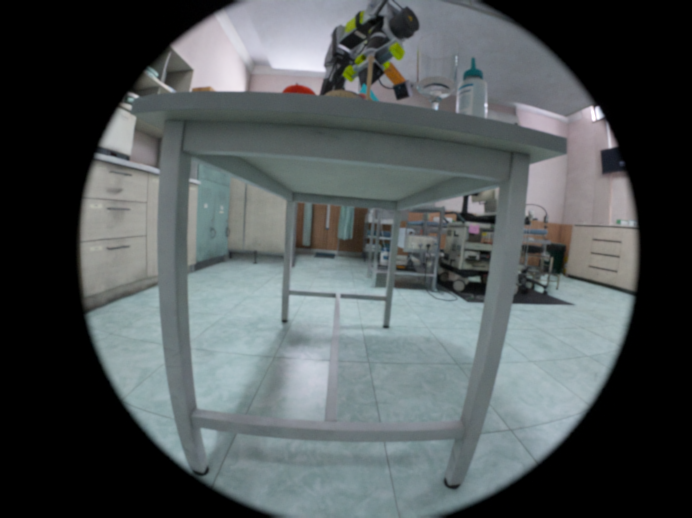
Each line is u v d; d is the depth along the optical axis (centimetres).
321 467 52.0
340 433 43.5
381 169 62.6
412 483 48.8
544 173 443.5
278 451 55.1
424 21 234.2
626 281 276.0
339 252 435.6
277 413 68.4
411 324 148.0
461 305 195.2
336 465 53.0
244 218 291.7
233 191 287.4
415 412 73.7
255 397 74.0
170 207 36.4
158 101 30.7
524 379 92.9
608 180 346.7
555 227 456.6
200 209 224.0
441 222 227.9
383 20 51.8
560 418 67.4
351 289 217.4
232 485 42.8
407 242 229.5
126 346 87.8
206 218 236.5
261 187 79.2
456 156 38.9
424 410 74.8
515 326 154.0
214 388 75.0
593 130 370.7
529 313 183.3
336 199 130.0
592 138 376.2
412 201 101.8
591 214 388.5
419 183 76.8
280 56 316.8
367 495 45.4
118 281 129.1
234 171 57.7
